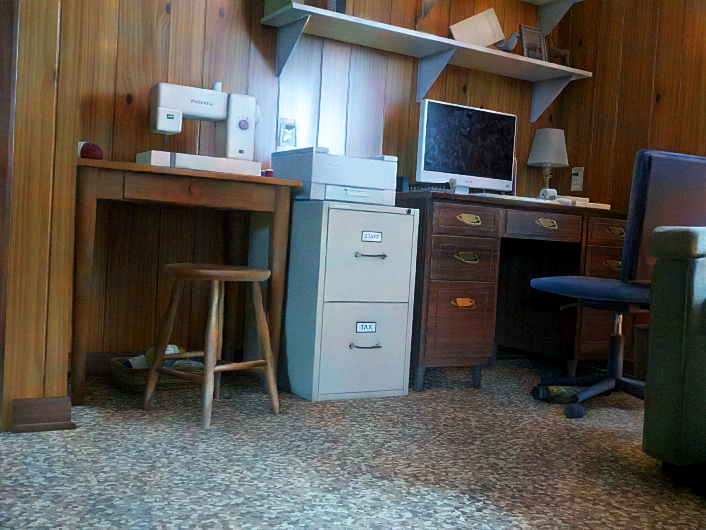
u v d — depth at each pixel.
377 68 3.408
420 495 1.708
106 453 1.883
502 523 1.564
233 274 2.219
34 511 1.479
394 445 2.116
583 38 3.807
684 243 1.848
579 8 3.835
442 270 2.865
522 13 3.822
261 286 2.993
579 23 3.832
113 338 2.886
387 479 1.809
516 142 3.855
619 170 3.594
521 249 3.558
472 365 3.040
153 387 2.348
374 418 2.424
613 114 3.634
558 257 3.361
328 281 2.622
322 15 2.941
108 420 2.203
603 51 3.697
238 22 3.062
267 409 2.461
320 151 2.722
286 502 1.612
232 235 2.988
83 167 2.312
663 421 1.900
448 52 3.344
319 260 2.602
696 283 1.848
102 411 2.305
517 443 2.217
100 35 2.794
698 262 1.851
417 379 2.894
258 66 3.118
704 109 3.230
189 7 2.956
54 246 2.056
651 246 1.927
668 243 1.886
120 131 2.852
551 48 3.748
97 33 2.788
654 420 1.923
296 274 2.743
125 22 2.837
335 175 2.759
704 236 1.847
